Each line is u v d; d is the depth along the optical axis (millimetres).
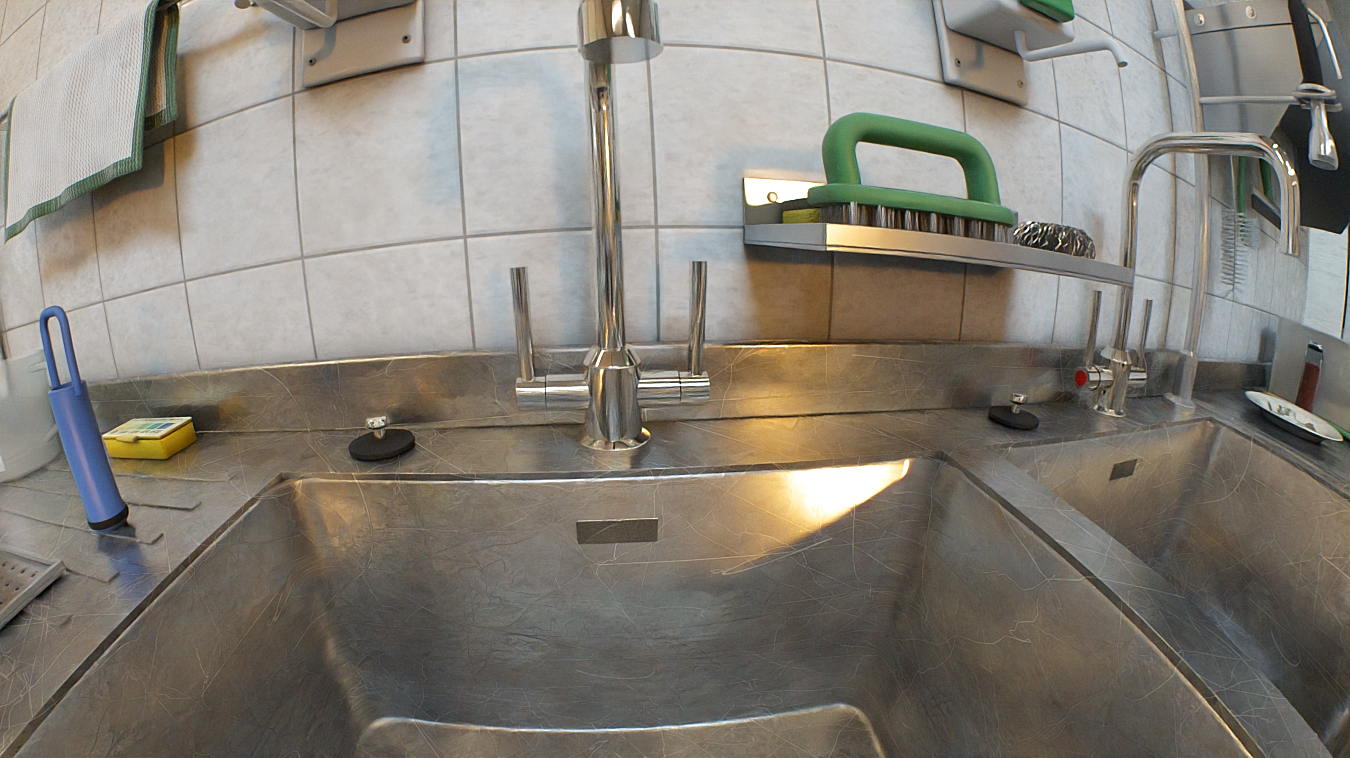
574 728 418
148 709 172
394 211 377
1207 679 71
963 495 284
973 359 376
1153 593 128
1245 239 236
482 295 398
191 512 281
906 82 318
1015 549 225
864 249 231
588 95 288
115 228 380
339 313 406
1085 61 272
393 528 351
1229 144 124
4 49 281
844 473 324
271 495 322
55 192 306
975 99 314
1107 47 154
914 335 391
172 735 182
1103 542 177
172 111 306
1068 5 181
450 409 411
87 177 299
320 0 266
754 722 405
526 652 386
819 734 376
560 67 337
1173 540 335
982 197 242
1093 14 246
